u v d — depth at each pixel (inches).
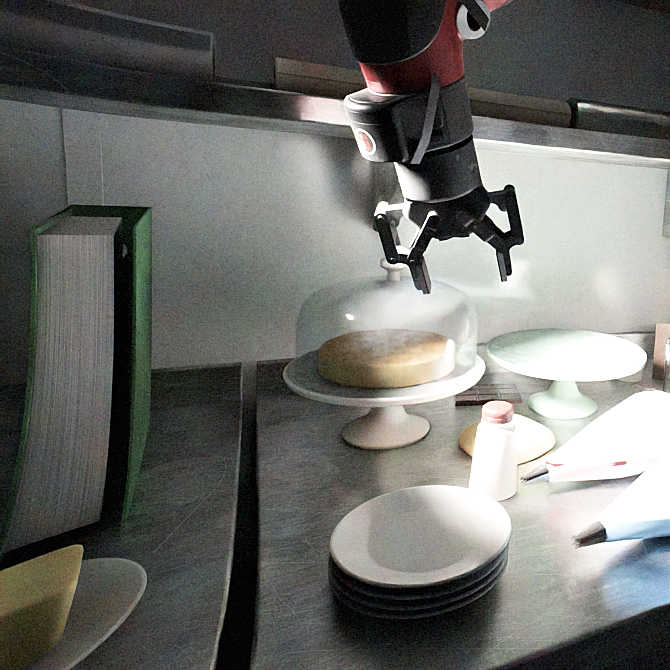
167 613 20.75
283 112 27.73
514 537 25.51
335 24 38.94
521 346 40.50
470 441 32.62
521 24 45.12
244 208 37.72
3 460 30.88
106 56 27.62
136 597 20.52
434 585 19.68
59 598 19.21
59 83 24.10
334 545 21.45
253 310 38.68
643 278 53.78
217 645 19.47
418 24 17.79
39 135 33.03
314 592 21.51
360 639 19.55
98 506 24.71
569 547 25.09
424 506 24.97
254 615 20.63
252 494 40.05
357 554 21.43
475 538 23.02
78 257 23.19
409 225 42.86
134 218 32.61
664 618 21.99
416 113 19.11
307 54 38.37
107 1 33.60
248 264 38.21
